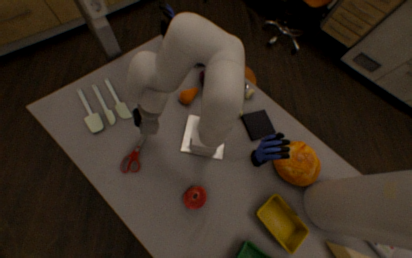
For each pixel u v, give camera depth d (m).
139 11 2.134
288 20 2.254
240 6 2.444
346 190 0.548
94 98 0.768
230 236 0.640
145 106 0.482
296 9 1.778
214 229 0.641
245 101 0.872
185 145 0.737
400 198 0.411
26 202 1.264
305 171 0.667
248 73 1.317
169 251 0.597
